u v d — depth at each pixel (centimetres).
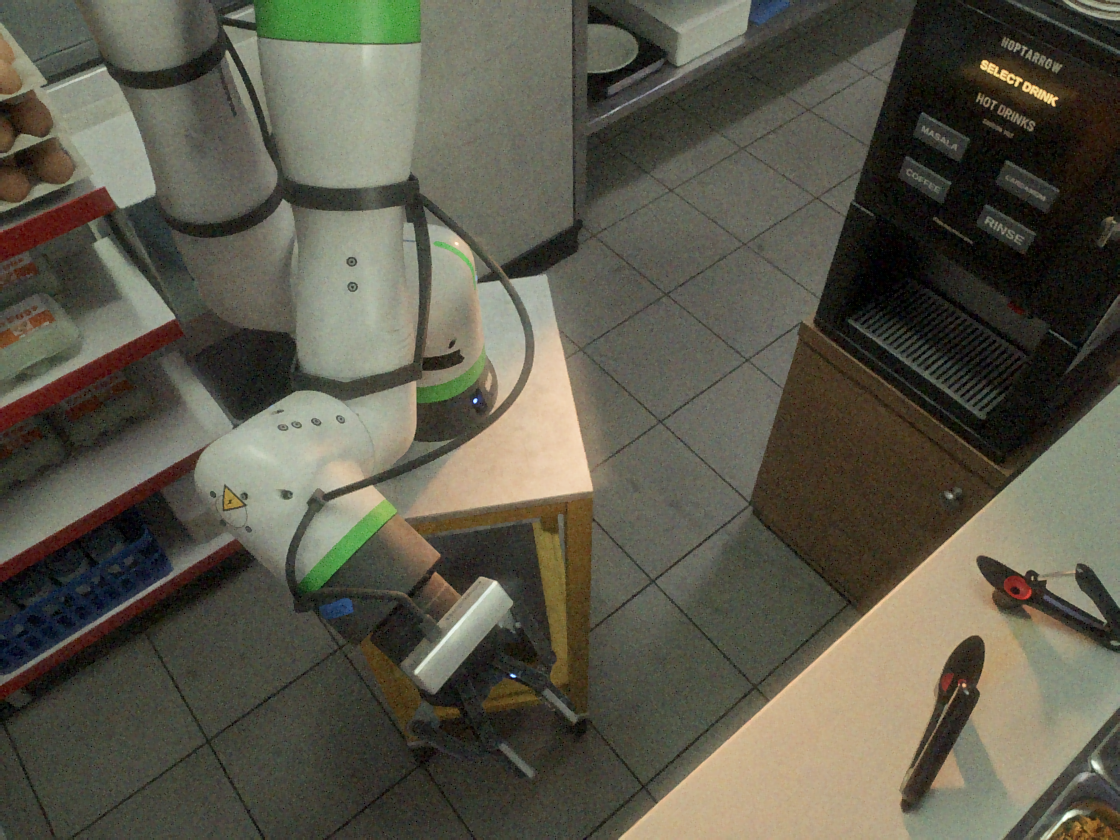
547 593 169.3
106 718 179.5
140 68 74.7
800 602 190.8
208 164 82.9
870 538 168.9
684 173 272.3
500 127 205.0
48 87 139.8
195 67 76.1
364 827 166.7
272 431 70.3
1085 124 95.5
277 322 97.0
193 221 87.0
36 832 167.4
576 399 223.4
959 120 107.0
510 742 175.1
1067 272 106.6
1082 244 103.2
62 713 180.3
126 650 187.7
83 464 162.0
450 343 98.3
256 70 158.1
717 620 188.8
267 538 68.7
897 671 88.9
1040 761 83.6
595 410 221.3
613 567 196.4
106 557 172.9
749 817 81.3
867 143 278.7
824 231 256.3
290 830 166.6
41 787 172.0
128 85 76.2
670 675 182.2
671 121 287.2
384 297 75.8
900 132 114.6
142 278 146.8
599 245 255.0
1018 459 133.6
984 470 135.0
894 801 81.9
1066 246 104.9
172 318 141.5
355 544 68.8
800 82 297.8
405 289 78.4
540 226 237.3
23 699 179.3
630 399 223.0
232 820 167.9
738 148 278.6
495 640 74.0
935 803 81.7
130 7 70.3
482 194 215.2
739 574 194.8
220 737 176.8
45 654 172.8
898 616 92.2
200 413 168.1
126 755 175.2
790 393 164.6
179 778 172.5
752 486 207.7
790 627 187.6
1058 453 103.3
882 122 116.2
